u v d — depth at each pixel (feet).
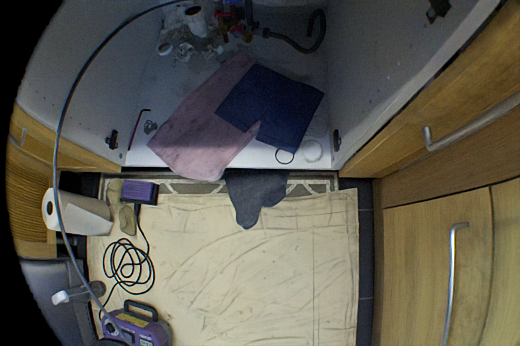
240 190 2.387
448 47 0.514
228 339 2.032
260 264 2.260
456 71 0.554
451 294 0.833
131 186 2.188
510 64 0.420
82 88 1.129
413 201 1.452
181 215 2.314
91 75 1.198
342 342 2.110
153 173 2.394
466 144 0.956
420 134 0.995
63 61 0.850
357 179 2.566
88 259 2.069
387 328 1.571
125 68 1.626
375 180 2.465
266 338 2.084
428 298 1.145
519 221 0.603
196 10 1.588
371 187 2.557
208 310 2.102
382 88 0.942
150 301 2.070
